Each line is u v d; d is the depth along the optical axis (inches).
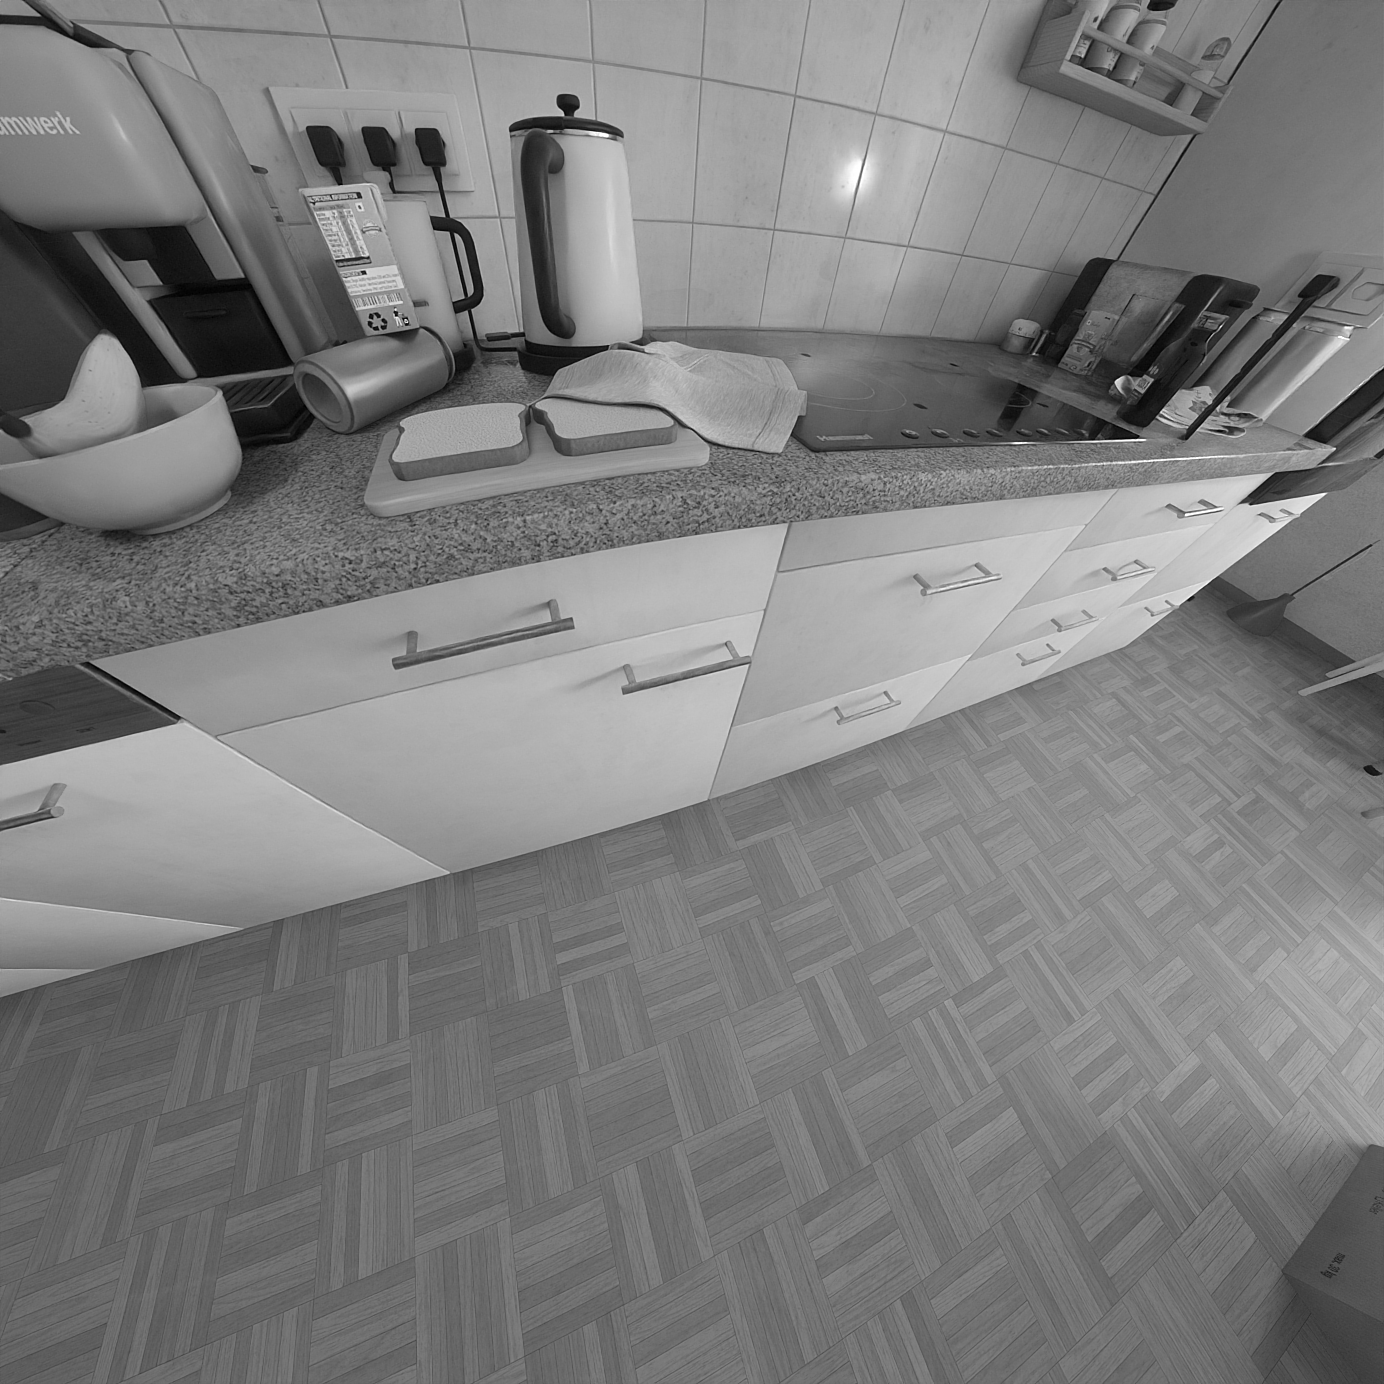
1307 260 22.32
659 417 12.49
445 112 15.97
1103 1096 27.19
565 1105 26.67
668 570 15.34
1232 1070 27.96
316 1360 18.60
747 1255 22.26
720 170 20.67
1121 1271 21.62
